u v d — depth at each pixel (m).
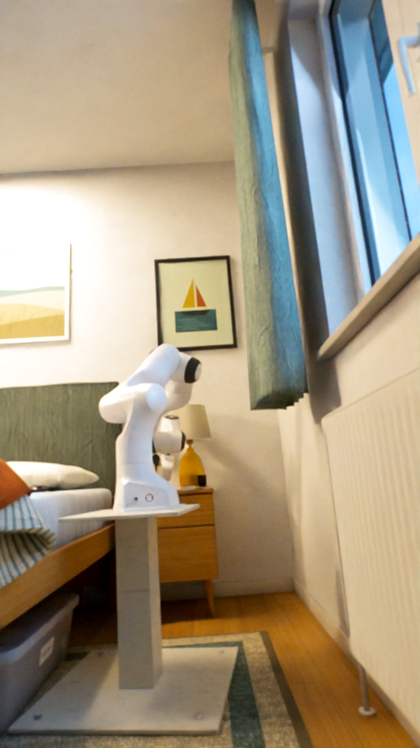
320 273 1.459
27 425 2.342
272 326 1.406
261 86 1.605
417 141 0.989
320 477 1.627
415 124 0.993
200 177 2.779
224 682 1.239
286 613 1.885
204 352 2.524
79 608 2.165
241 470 2.378
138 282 2.616
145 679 1.238
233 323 2.538
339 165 1.504
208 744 0.975
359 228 1.409
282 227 1.488
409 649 0.737
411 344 0.867
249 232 1.527
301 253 1.695
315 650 1.466
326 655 1.419
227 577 2.257
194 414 2.215
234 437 2.418
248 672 1.322
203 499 1.956
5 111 2.325
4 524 0.819
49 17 1.881
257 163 1.519
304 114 1.582
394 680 0.808
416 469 0.674
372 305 0.966
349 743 0.952
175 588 2.232
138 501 1.333
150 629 1.264
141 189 2.757
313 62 1.634
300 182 1.638
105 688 1.252
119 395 1.437
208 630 1.738
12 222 2.699
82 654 1.558
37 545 0.972
